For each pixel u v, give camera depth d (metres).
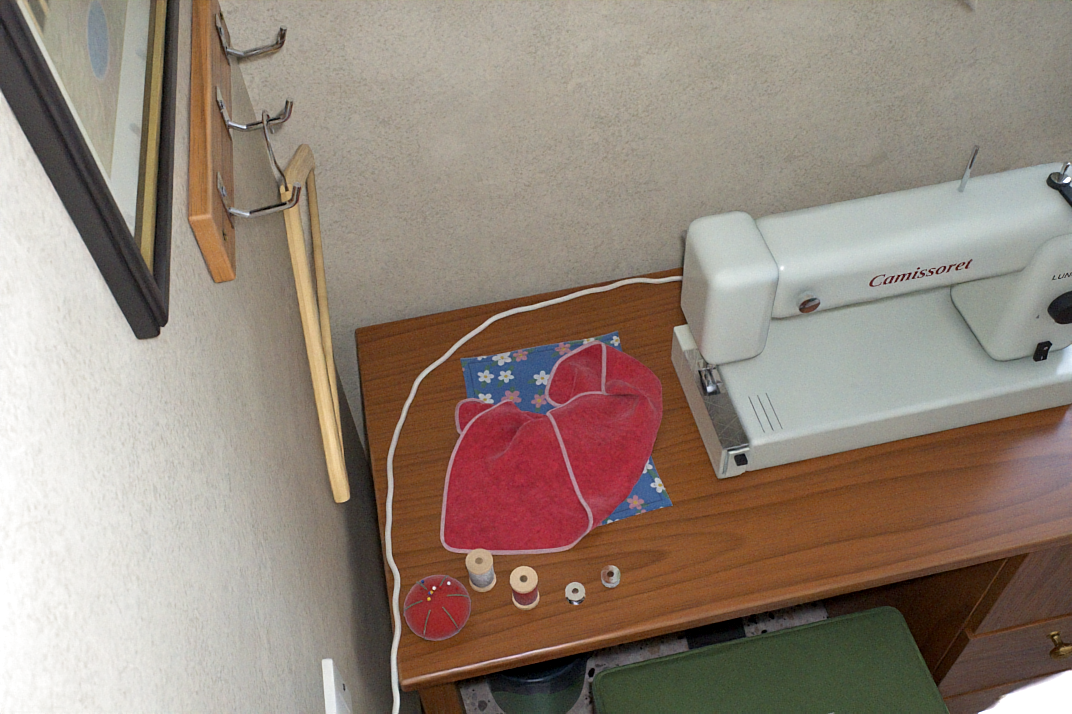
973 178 1.006
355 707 0.943
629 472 1.109
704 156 1.218
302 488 0.882
